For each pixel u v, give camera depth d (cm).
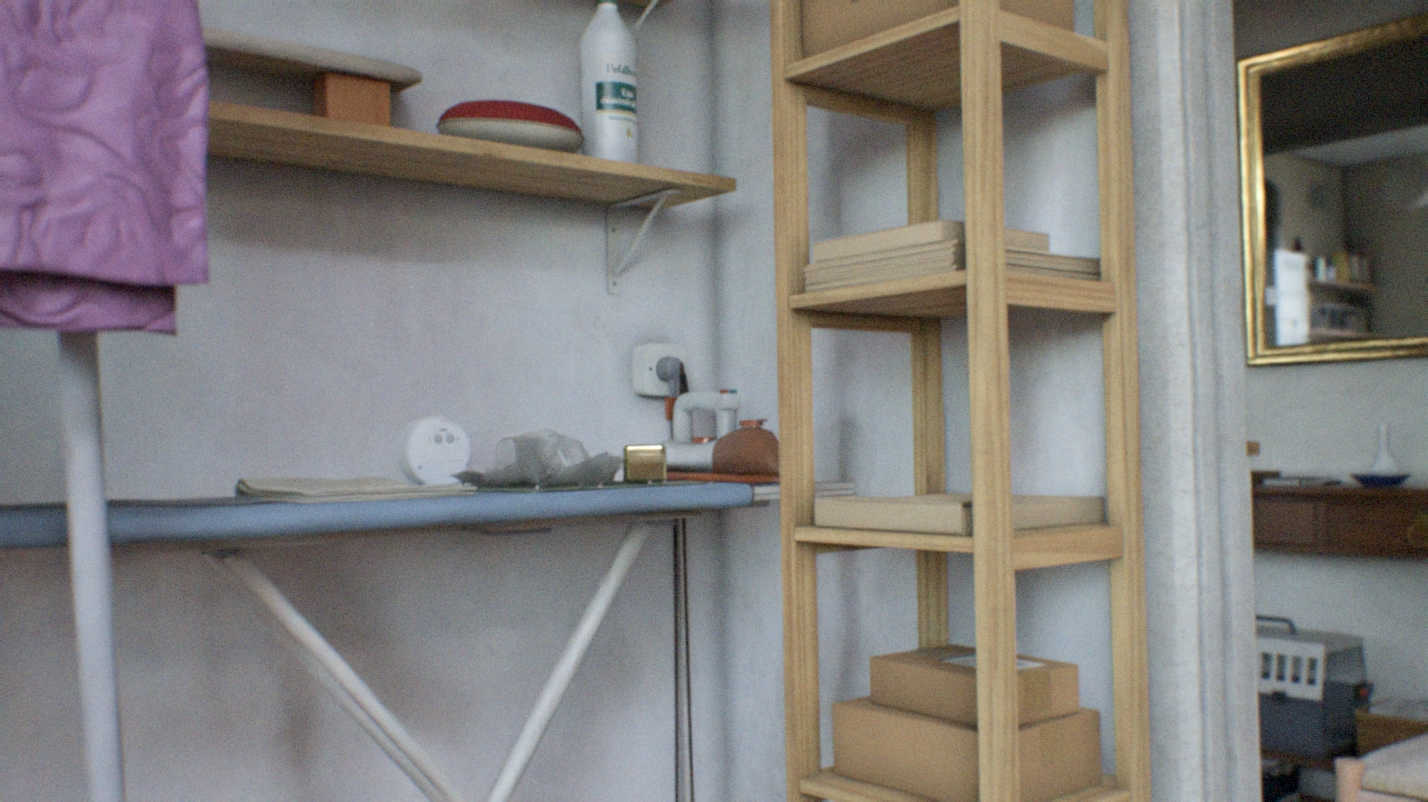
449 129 173.0
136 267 100.0
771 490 173.1
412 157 167.7
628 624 203.8
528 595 192.5
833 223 196.0
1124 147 151.2
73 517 108.0
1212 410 151.0
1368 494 289.4
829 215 196.7
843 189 194.4
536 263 195.4
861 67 153.4
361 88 169.8
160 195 101.5
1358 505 292.6
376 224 179.2
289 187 171.6
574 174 180.4
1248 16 345.2
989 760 132.9
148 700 158.1
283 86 171.6
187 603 161.4
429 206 184.5
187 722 160.9
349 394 175.9
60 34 97.7
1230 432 151.1
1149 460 152.7
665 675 208.0
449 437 165.0
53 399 152.6
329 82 166.9
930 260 140.3
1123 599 148.5
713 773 213.5
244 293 167.3
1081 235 162.0
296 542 139.6
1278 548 307.1
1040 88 166.9
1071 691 148.6
